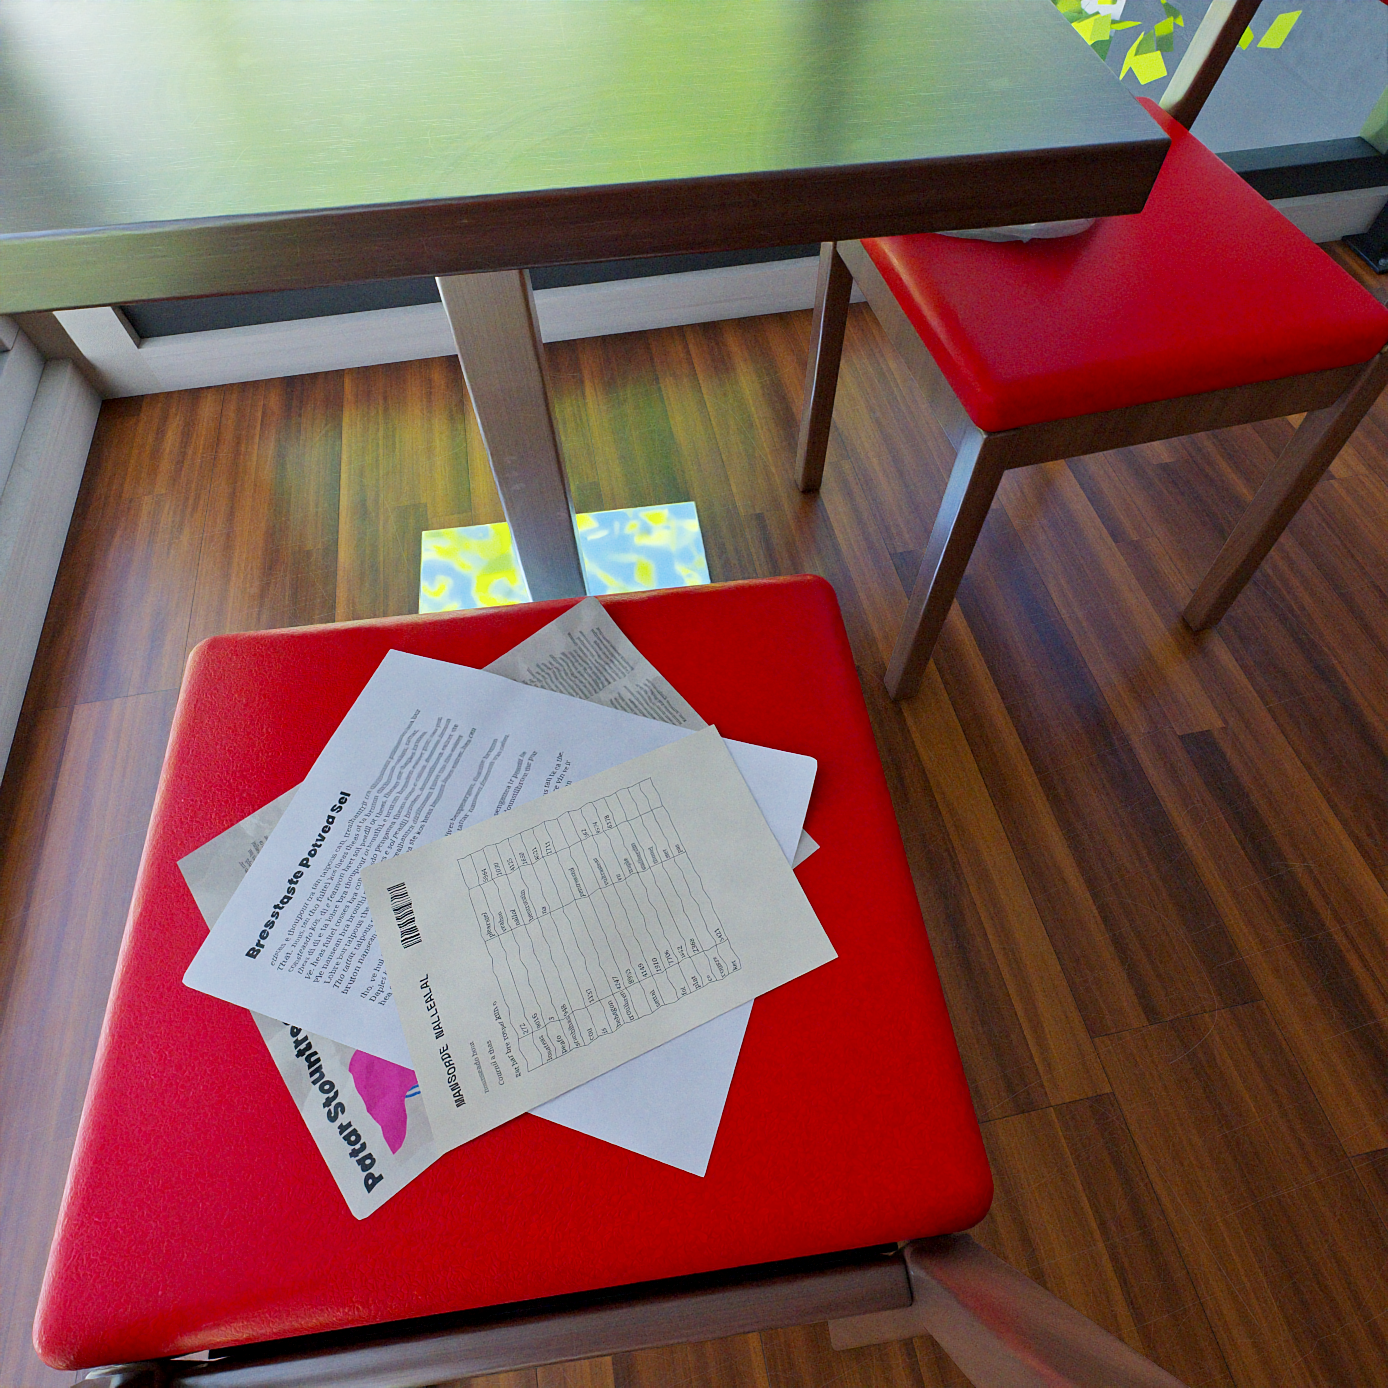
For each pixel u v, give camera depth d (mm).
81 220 329
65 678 1102
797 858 460
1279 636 1127
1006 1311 302
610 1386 719
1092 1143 813
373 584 1182
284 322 1367
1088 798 1004
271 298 1333
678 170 347
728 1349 732
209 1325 359
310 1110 395
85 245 330
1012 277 740
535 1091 397
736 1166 384
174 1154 388
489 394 770
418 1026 412
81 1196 381
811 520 1241
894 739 1048
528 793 477
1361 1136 815
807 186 352
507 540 1209
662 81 388
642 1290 444
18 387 1238
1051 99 377
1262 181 1507
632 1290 444
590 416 1363
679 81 388
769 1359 728
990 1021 872
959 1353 333
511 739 495
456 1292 365
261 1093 400
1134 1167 802
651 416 1362
